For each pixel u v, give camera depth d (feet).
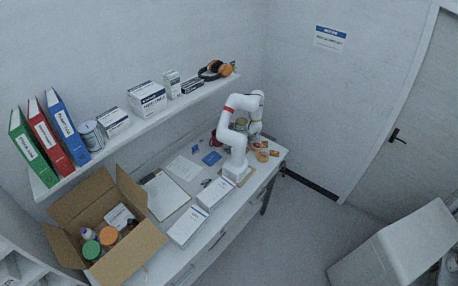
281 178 7.650
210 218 3.288
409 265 2.406
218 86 3.598
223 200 3.438
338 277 4.154
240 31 4.488
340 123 5.320
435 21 2.473
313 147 6.353
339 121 5.312
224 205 3.491
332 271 4.448
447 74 2.928
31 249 1.549
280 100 6.298
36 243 1.772
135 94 2.645
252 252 5.490
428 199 4.422
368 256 3.215
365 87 4.363
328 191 6.776
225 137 3.473
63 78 2.050
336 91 4.951
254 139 4.577
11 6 1.120
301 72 5.349
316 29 4.426
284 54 5.390
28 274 1.525
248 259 5.324
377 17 3.341
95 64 2.345
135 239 2.442
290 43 5.096
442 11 2.382
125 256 2.264
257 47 5.361
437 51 2.890
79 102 2.377
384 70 3.837
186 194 3.621
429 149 3.953
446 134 3.460
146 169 3.906
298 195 7.053
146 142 3.753
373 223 5.974
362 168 5.425
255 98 3.443
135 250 2.363
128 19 2.411
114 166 3.333
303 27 4.622
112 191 3.030
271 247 5.604
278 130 6.973
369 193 5.926
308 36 4.672
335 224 6.094
